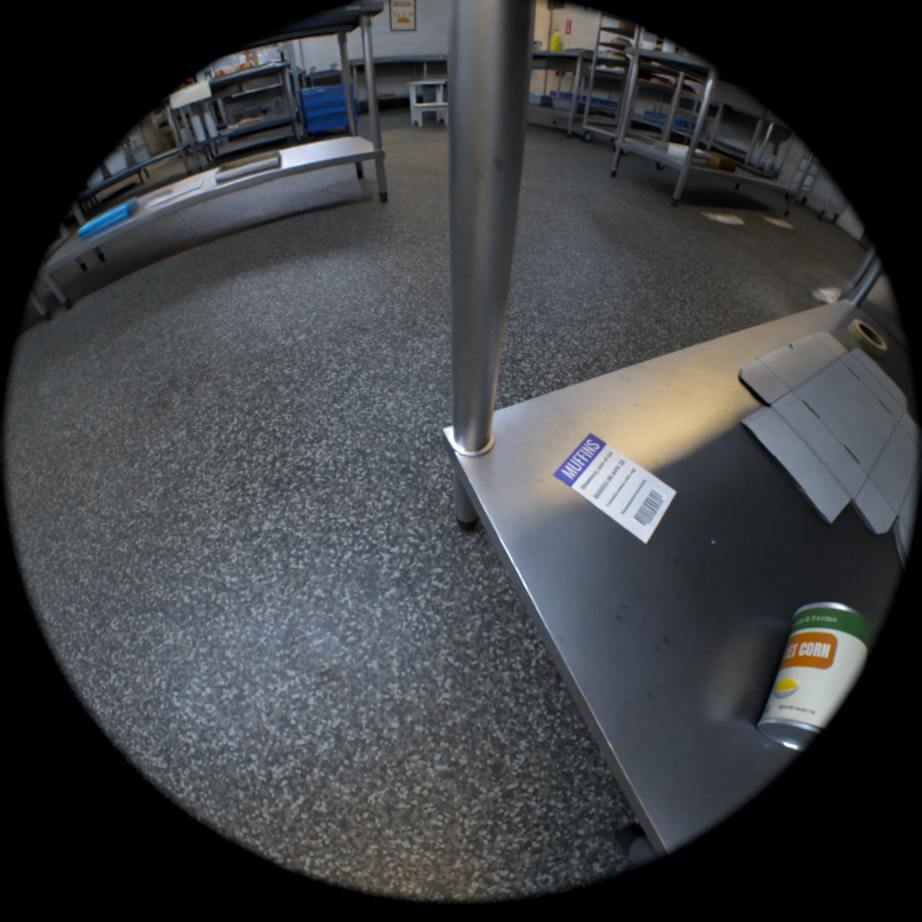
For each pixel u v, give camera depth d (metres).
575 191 1.679
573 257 1.160
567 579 0.290
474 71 0.113
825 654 0.181
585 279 1.066
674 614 0.269
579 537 0.313
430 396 0.750
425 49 4.416
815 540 0.301
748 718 0.211
